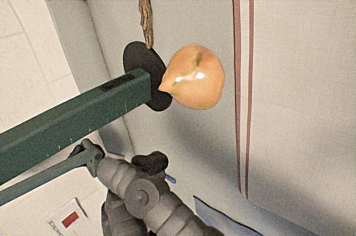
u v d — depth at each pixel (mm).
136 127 534
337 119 195
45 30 405
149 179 86
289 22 187
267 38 208
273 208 309
